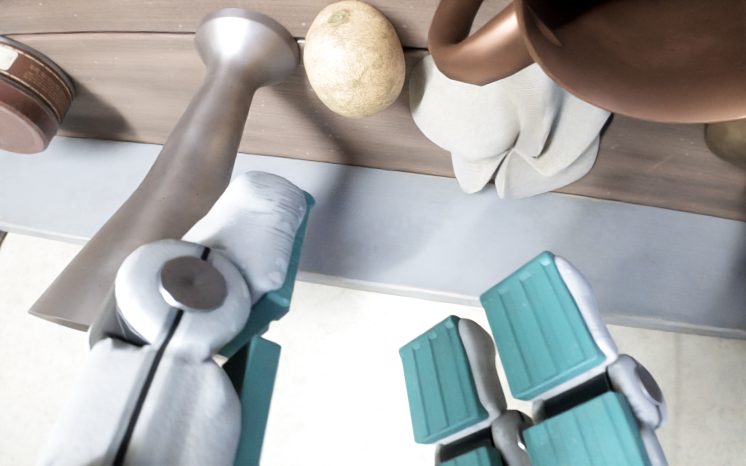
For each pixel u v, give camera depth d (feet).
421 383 0.328
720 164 0.792
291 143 1.017
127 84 0.891
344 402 0.910
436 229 0.980
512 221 0.980
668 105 0.319
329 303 0.997
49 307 0.448
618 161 0.859
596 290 0.908
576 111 0.654
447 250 0.959
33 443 0.887
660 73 0.336
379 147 0.973
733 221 0.954
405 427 0.885
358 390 0.919
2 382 0.945
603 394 0.217
